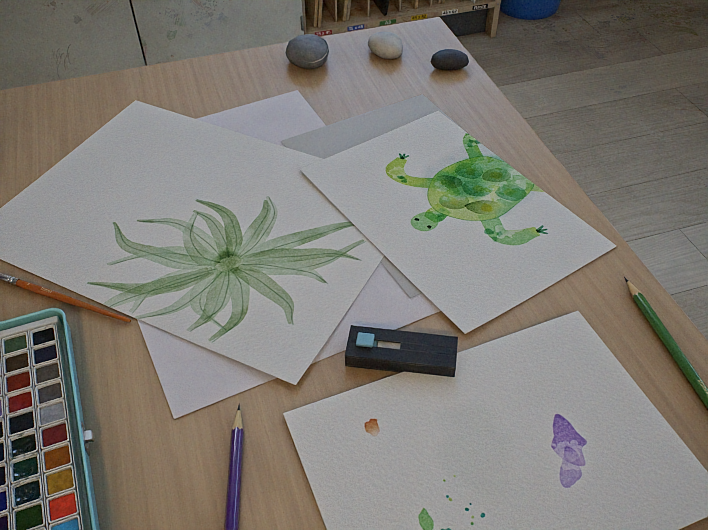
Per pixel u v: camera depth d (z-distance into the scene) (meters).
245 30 1.923
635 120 1.897
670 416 0.431
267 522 0.389
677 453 0.409
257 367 0.455
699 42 2.170
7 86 1.833
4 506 0.386
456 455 0.411
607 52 2.137
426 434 0.421
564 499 0.392
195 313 0.489
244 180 0.587
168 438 0.425
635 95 1.978
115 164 0.604
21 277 0.517
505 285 0.503
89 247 0.535
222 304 0.495
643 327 0.478
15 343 0.461
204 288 0.505
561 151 1.809
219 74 0.703
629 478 0.399
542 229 0.542
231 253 0.529
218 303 0.495
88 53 1.837
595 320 0.483
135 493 0.401
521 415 0.428
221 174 0.592
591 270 0.515
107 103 0.670
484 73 0.698
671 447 0.412
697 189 1.701
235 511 0.387
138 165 0.603
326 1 2.088
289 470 0.410
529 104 1.954
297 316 0.486
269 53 0.729
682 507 0.387
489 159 0.600
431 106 0.659
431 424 0.425
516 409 0.431
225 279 0.511
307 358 0.459
